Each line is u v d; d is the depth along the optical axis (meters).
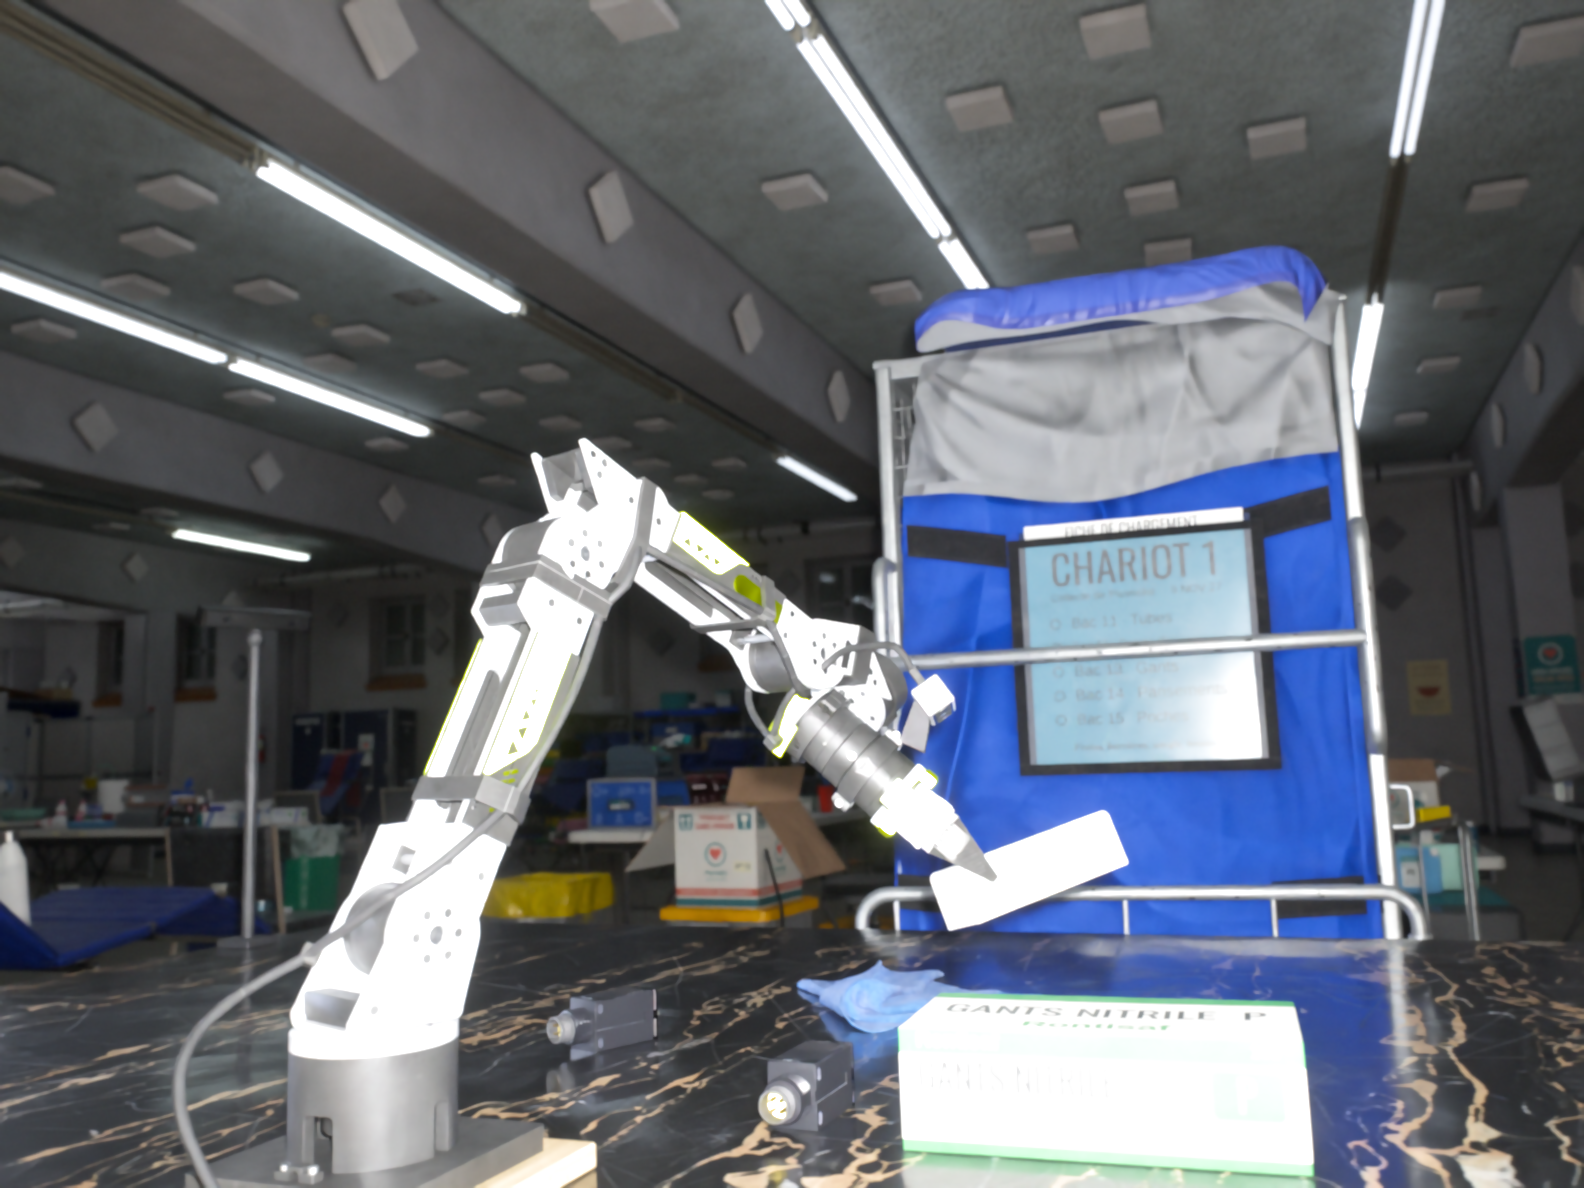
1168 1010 0.853
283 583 18.712
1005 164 7.036
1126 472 2.024
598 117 6.389
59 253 7.822
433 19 5.371
